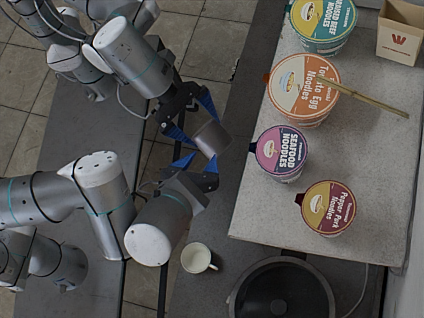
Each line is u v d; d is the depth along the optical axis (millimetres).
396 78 1144
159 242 912
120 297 1539
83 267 1559
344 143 1060
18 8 1341
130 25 1129
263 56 1848
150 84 1166
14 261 1181
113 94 1926
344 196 896
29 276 1533
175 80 2357
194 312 1376
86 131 1839
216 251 1477
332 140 1063
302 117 975
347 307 1398
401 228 966
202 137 1316
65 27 1525
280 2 1979
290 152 939
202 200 1062
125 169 1765
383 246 947
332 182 909
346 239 954
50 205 898
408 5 1070
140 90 1175
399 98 1117
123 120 1869
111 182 928
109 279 1553
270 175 960
